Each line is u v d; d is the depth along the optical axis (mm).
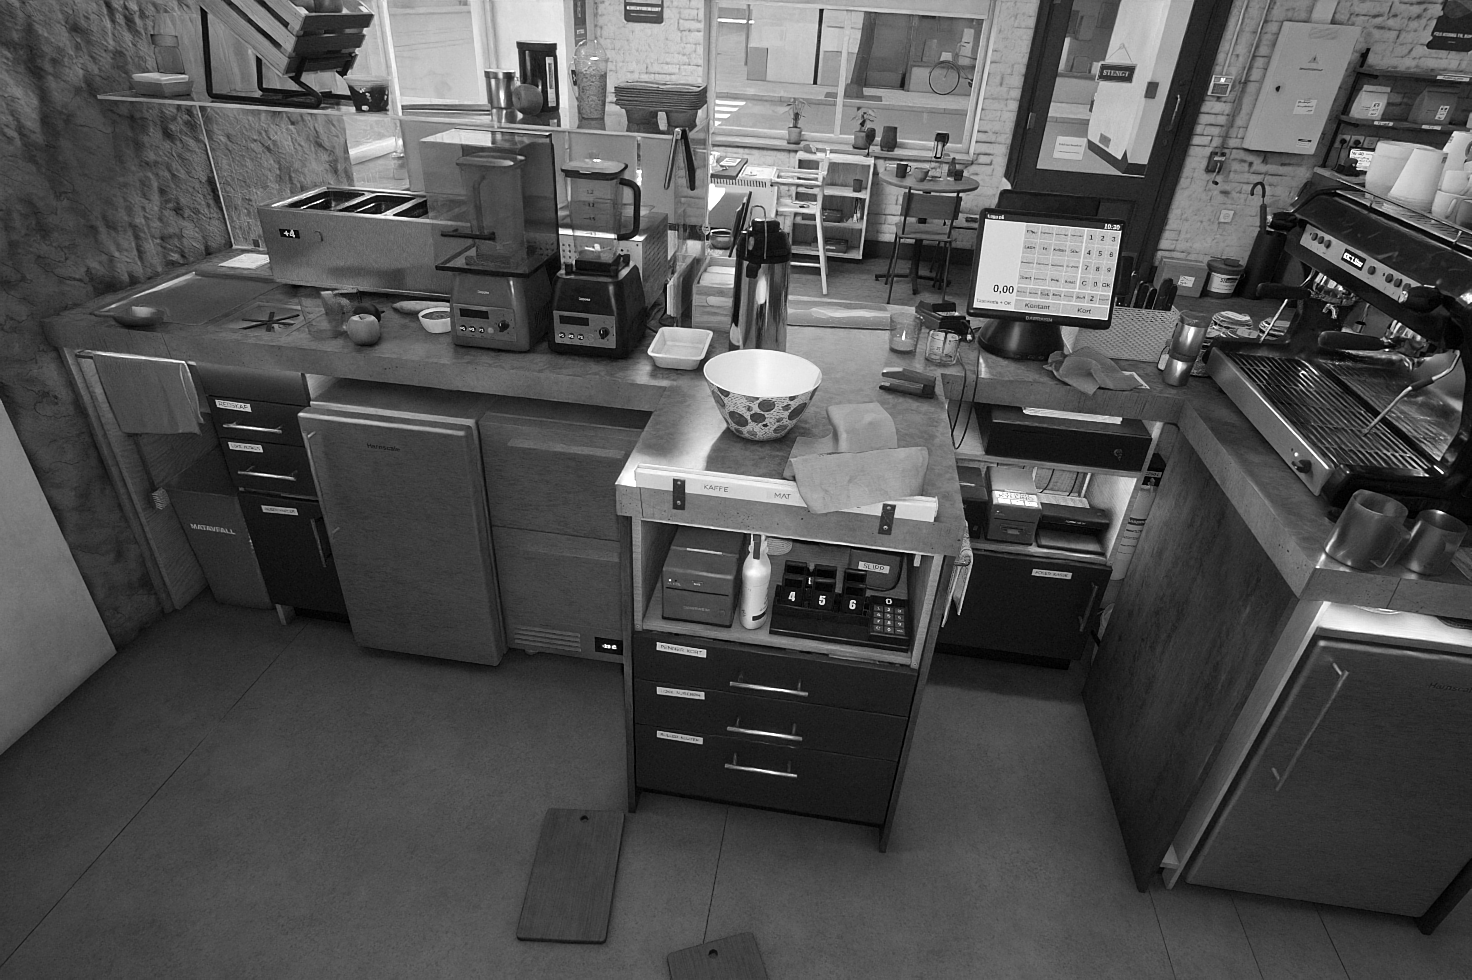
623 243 2184
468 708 2381
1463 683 1559
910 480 1517
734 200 6560
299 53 2122
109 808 2036
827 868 2002
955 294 5965
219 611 2678
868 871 2001
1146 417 2094
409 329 2186
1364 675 1582
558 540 2269
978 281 2114
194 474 2584
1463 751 1642
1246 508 1698
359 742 2255
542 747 2274
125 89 2278
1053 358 2160
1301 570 1481
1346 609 1600
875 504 1508
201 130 2564
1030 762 2314
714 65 6396
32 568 2186
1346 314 1902
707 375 1737
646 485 1559
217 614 2665
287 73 2068
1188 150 5993
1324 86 5541
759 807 2132
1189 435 2006
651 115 2169
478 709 2379
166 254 2495
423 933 1815
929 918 1905
